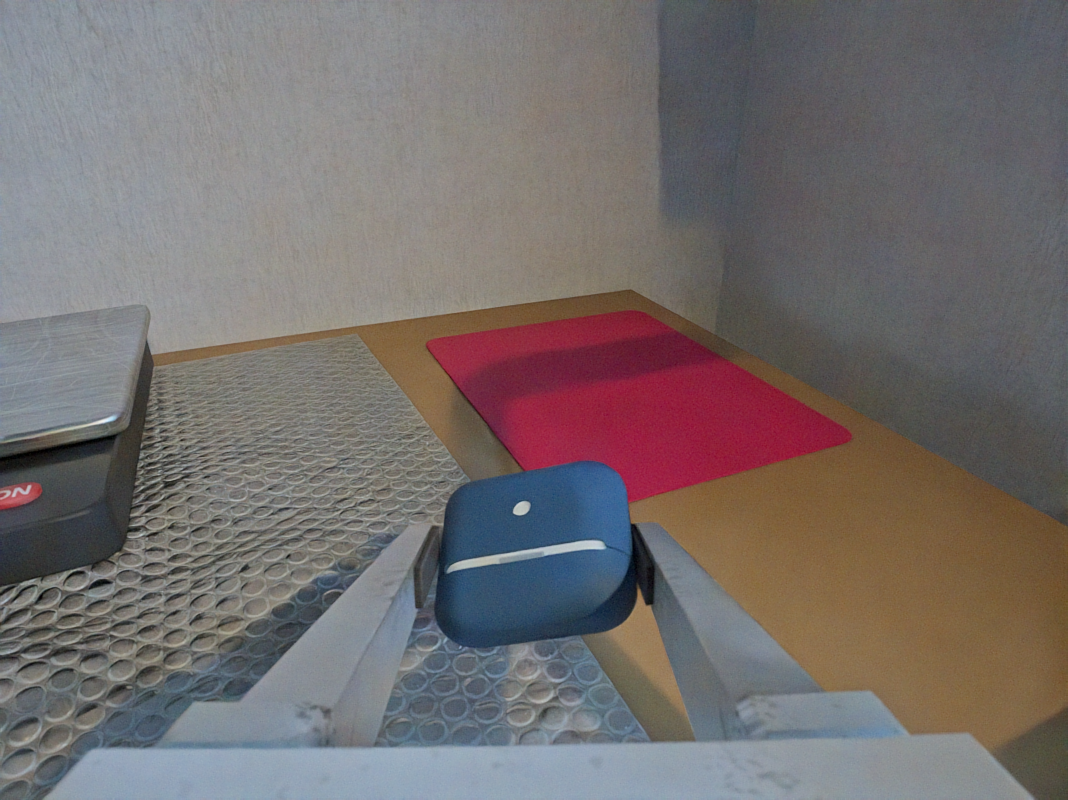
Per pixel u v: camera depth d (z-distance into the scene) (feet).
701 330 1.882
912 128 1.689
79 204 1.574
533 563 0.571
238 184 1.698
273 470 1.217
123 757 0.245
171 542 1.031
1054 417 1.508
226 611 0.904
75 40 1.440
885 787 0.229
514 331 1.845
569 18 1.860
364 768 0.240
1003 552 1.031
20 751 0.711
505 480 0.642
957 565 1.004
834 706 0.303
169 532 1.053
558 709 0.774
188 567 0.981
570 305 2.061
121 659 0.827
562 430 1.353
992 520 1.105
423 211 1.926
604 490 0.611
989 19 1.467
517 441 1.312
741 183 2.299
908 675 0.820
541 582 0.557
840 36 1.827
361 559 1.003
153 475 1.197
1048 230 1.445
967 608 0.923
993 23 1.461
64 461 1.011
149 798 0.224
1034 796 0.680
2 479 0.968
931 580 0.974
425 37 1.730
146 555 1.003
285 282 1.852
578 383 1.552
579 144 2.034
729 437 1.336
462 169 1.920
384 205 1.873
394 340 1.789
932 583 0.968
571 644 0.861
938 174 1.650
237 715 0.298
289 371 1.604
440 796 0.227
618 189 2.155
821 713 0.298
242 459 1.249
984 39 1.486
